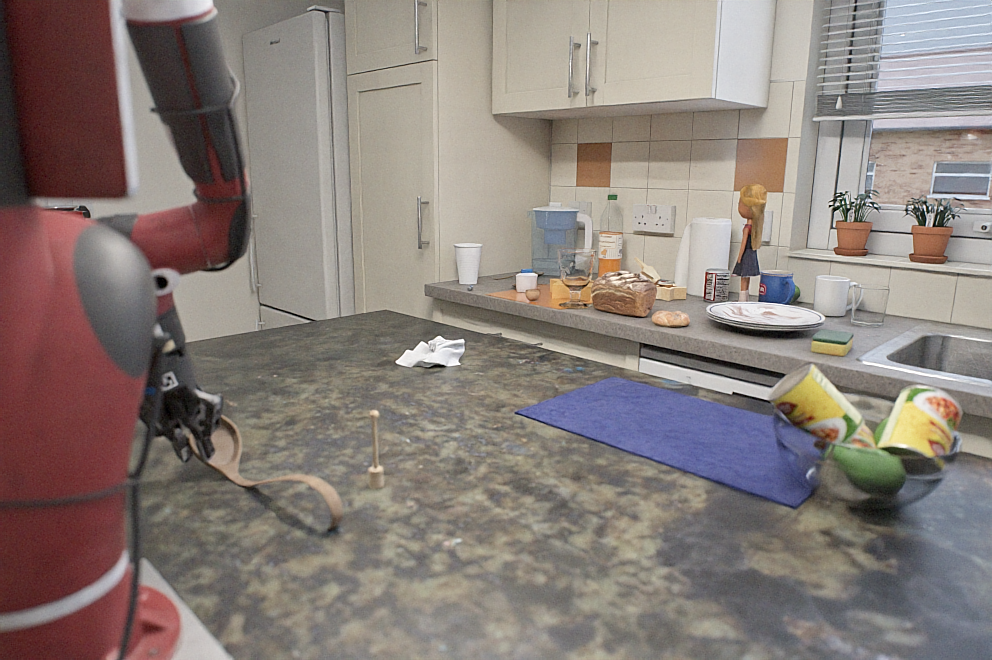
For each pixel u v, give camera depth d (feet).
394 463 3.351
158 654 1.885
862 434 3.041
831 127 6.209
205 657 1.924
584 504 2.950
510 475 3.229
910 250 5.891
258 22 9.248
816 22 5.898
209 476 3.184
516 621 2.173
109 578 1.805
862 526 2.767
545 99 6.770
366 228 8.138
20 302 1.589
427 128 6.997
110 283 1.769
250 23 9.175
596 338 5.677
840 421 2.919
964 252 5.597
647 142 7.199
